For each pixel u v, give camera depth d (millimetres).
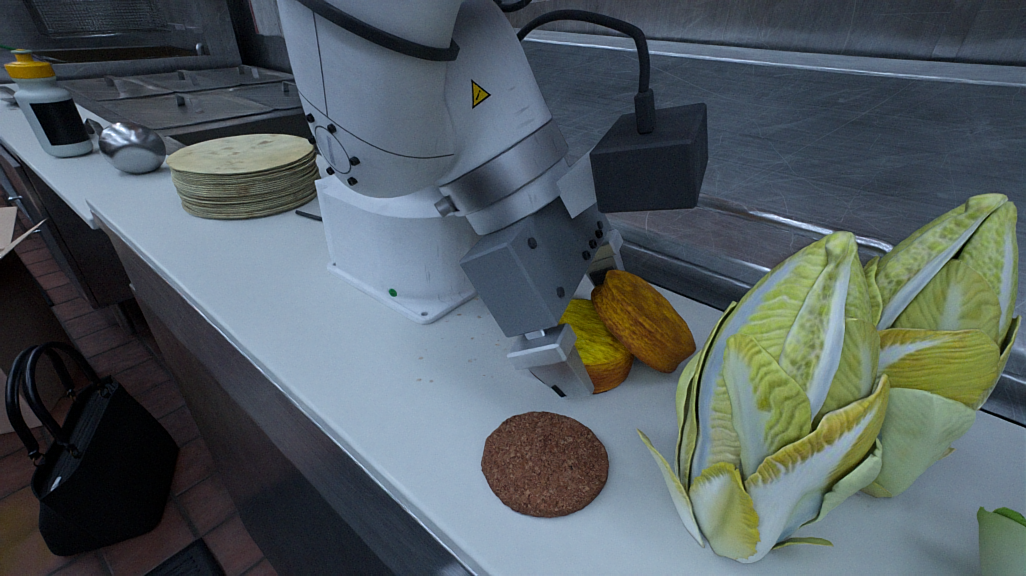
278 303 374
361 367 314
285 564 706
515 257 238
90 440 1058
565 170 269
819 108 487
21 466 1299
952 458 261
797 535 222
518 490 231
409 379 305
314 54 183
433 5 160
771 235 389
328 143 217
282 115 1086
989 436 275
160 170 754
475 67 228
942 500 240
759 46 731
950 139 419
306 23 175
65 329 1801
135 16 1761
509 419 269
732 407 174
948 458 261
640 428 275
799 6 681
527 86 248
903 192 390
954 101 450
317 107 205
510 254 238
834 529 225
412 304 367
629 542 218
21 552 1109
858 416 159
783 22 700
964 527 228
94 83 1343
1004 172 382
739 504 185
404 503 242
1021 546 179
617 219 440
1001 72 503
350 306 372
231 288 391
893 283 207
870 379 162
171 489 1245
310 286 396
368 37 159
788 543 208
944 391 196
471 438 266
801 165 437
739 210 361
